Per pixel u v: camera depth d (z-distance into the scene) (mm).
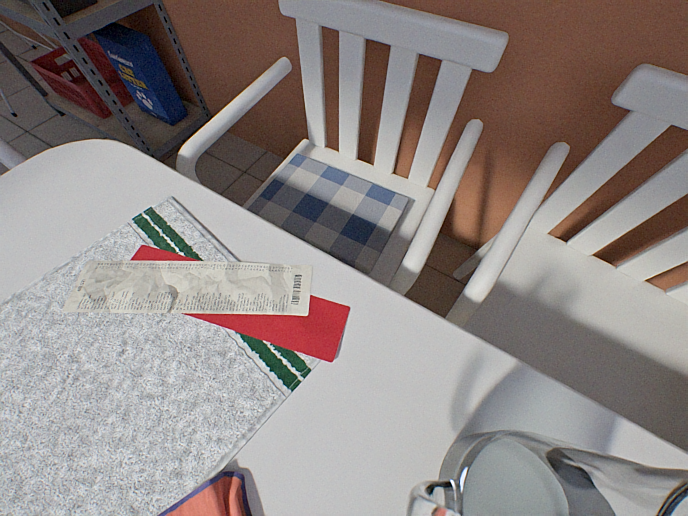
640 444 291
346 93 717
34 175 458
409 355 331
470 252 1233
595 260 726
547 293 682
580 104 675
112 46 1206
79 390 306
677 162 500
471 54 523
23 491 265
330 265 386
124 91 1492
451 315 541
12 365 317
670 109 455
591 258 729
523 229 503
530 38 635
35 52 1961
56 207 428
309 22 625
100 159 477
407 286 503
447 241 1258
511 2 608
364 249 689
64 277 369
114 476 271
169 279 368
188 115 1499
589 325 645
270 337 334
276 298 357
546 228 742
